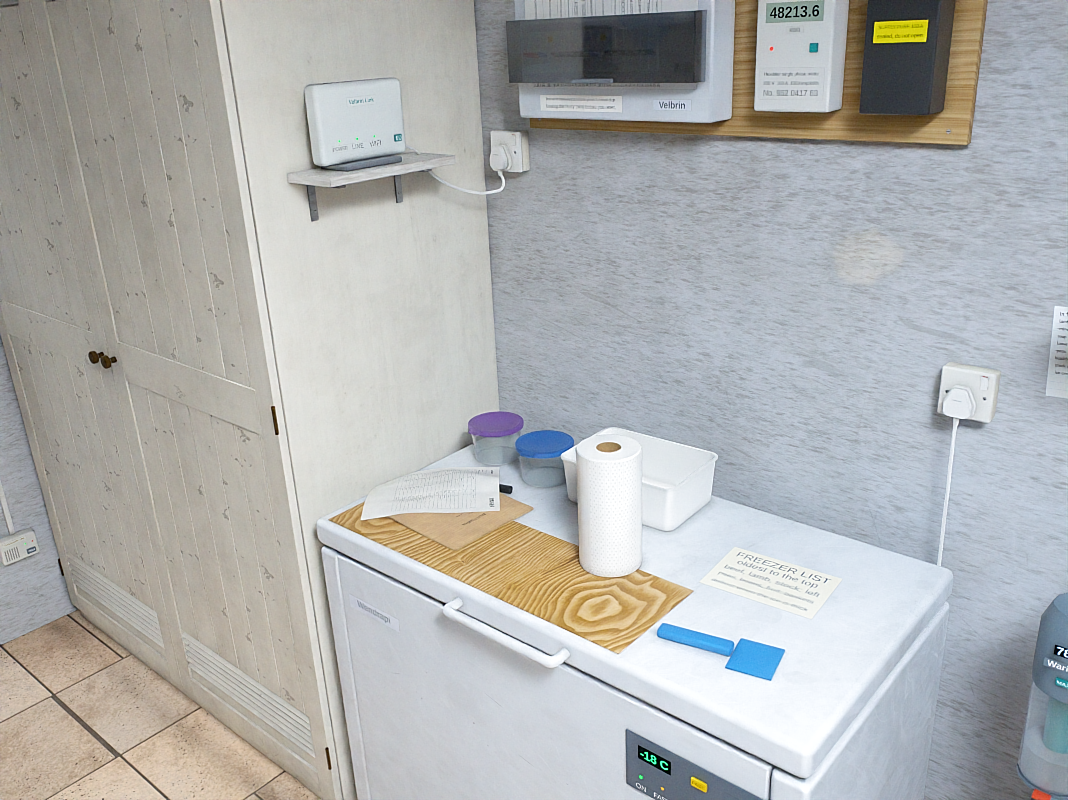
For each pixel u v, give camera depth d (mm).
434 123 2022
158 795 2370
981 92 1445
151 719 2639
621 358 2079
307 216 1826
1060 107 1382
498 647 1627
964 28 1416
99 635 3027
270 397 1858
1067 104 1375
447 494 1944
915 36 1401
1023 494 1591
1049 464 1548
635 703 1441
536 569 1682
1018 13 1380
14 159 2321
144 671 2842
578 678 1511
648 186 1893
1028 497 1587
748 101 1677
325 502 2012
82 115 2020
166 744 2541
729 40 1644
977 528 1662
